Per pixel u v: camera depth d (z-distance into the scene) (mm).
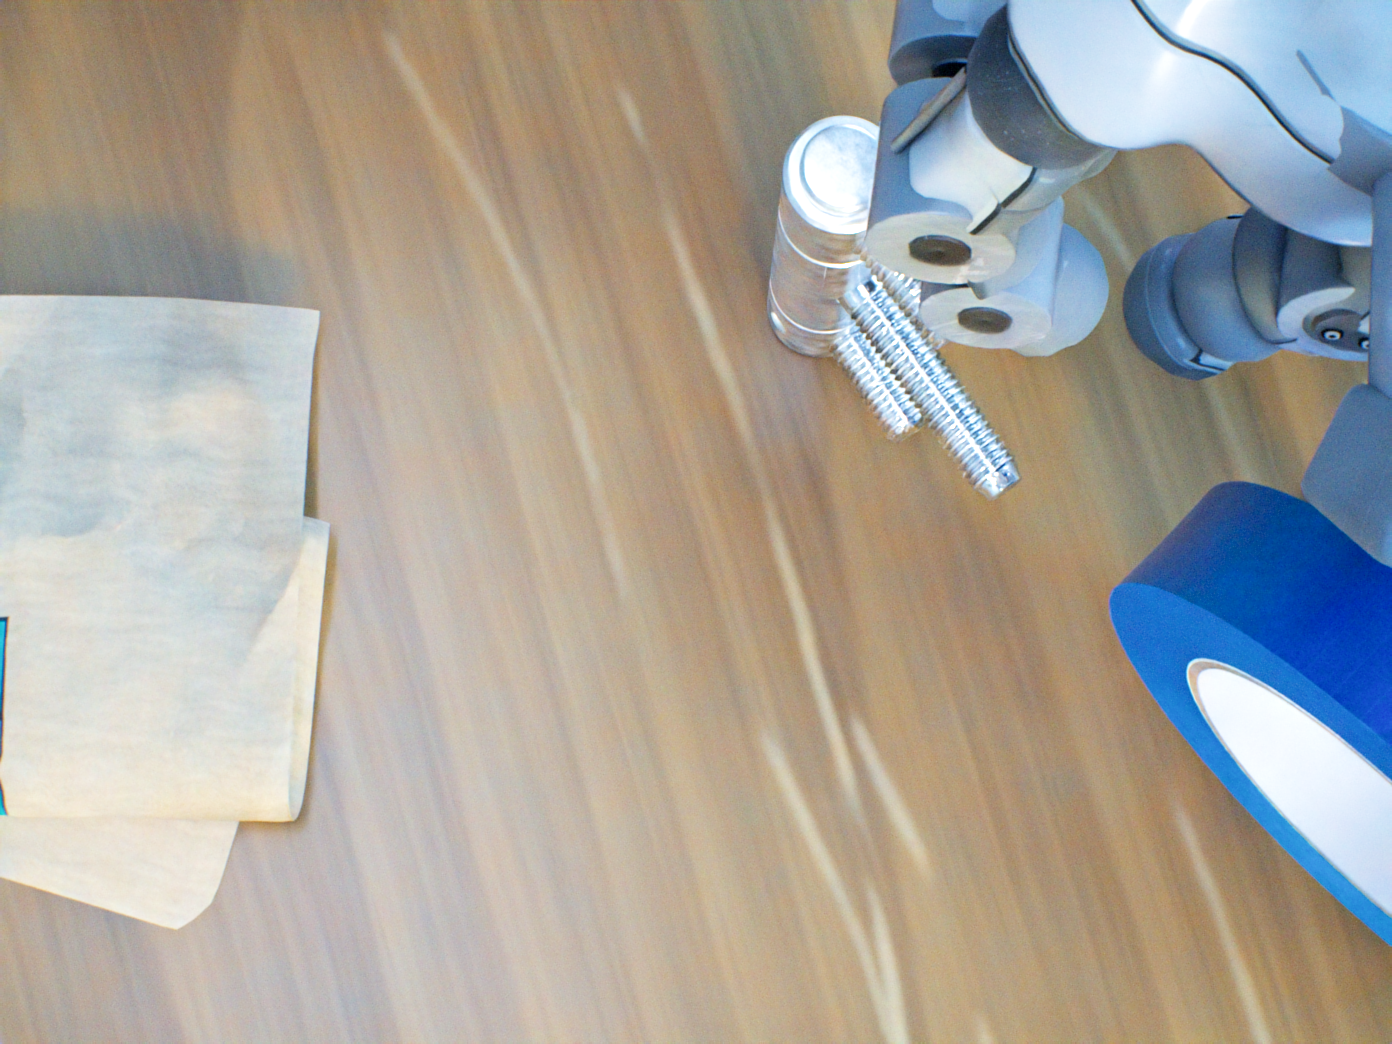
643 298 655
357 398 651
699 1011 631
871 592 645
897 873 636
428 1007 631
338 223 657
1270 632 538
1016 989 633
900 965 633
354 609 644
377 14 665
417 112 661
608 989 632
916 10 525
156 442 636
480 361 653
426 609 644
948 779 639
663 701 641
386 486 648
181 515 631
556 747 640
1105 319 655
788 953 633
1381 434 450
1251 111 470
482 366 652
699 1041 630
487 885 635
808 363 653
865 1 666
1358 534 448
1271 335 562
